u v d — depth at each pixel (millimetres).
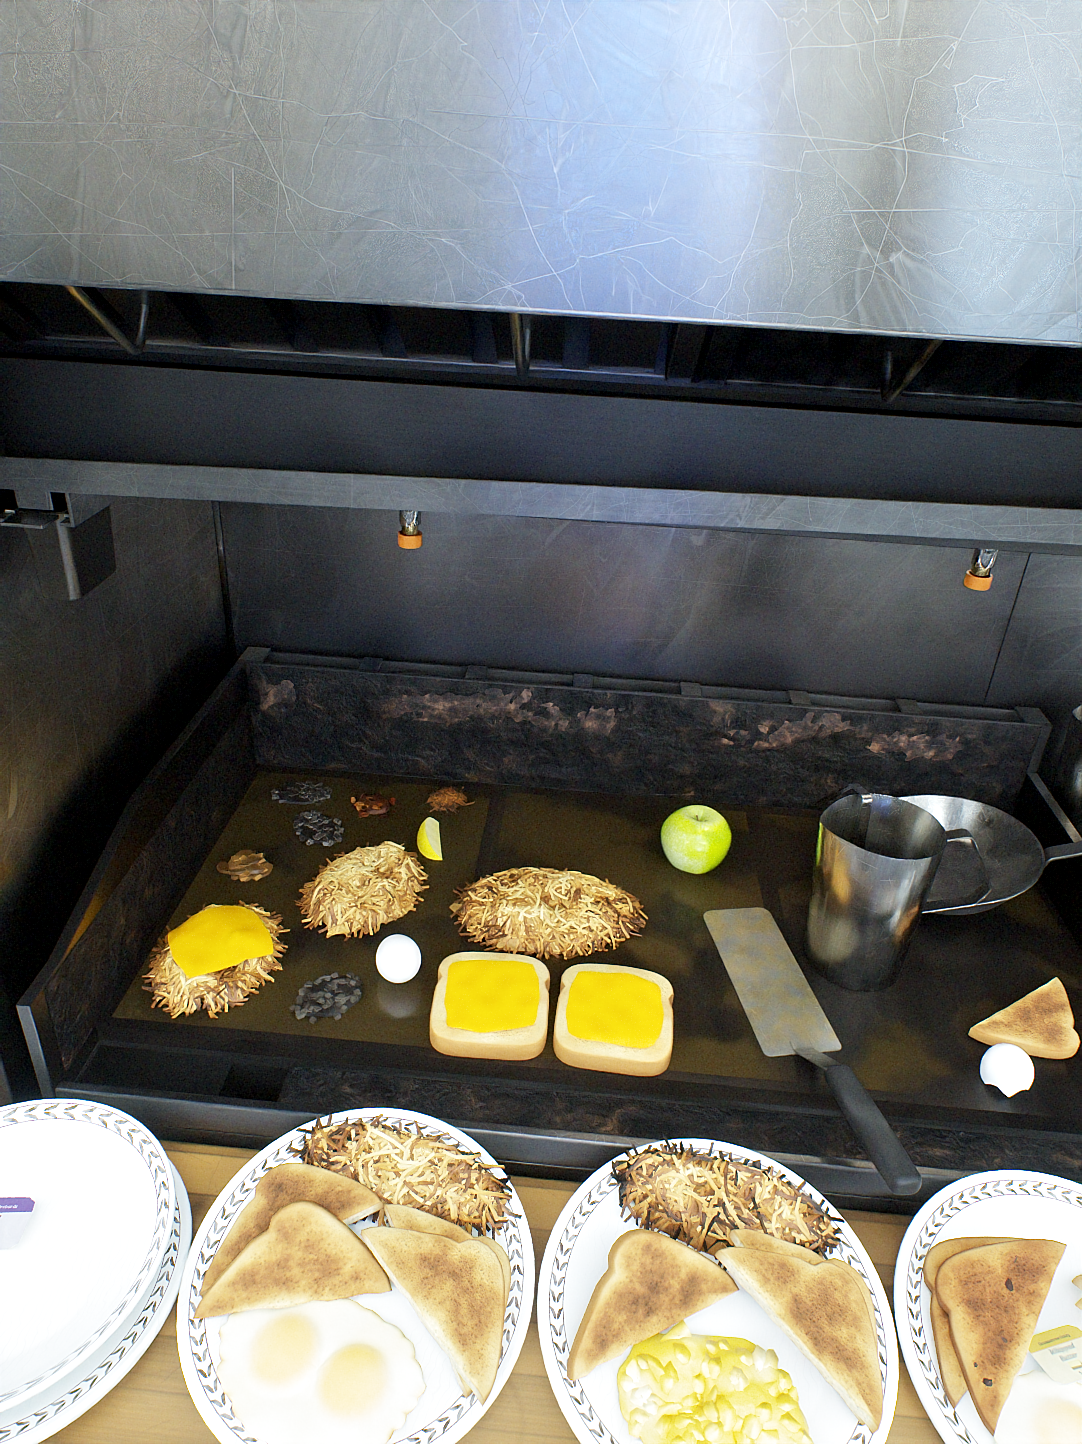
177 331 661
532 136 379
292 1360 657
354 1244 704
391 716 1220
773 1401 649
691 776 1230
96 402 720
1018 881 1072
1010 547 729
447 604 1228
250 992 916
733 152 376
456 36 366
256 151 389
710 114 371
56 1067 822
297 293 413
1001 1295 679
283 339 659
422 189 391
